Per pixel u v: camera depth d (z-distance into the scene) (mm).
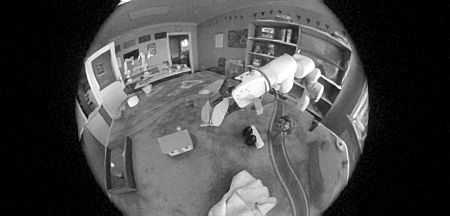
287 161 222
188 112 431
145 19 961
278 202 112
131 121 333
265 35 1291
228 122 387
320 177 99
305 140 280
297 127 351
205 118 225
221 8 1465
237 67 2169
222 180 194
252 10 1174
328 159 131
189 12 1531
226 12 1636
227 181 192
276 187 156
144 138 272
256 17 1254
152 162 202
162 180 163
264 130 349
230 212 104
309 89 443
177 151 238
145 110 417
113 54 628
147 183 135
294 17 675
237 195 136
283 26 949
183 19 1995
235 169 223
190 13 1617
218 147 287
